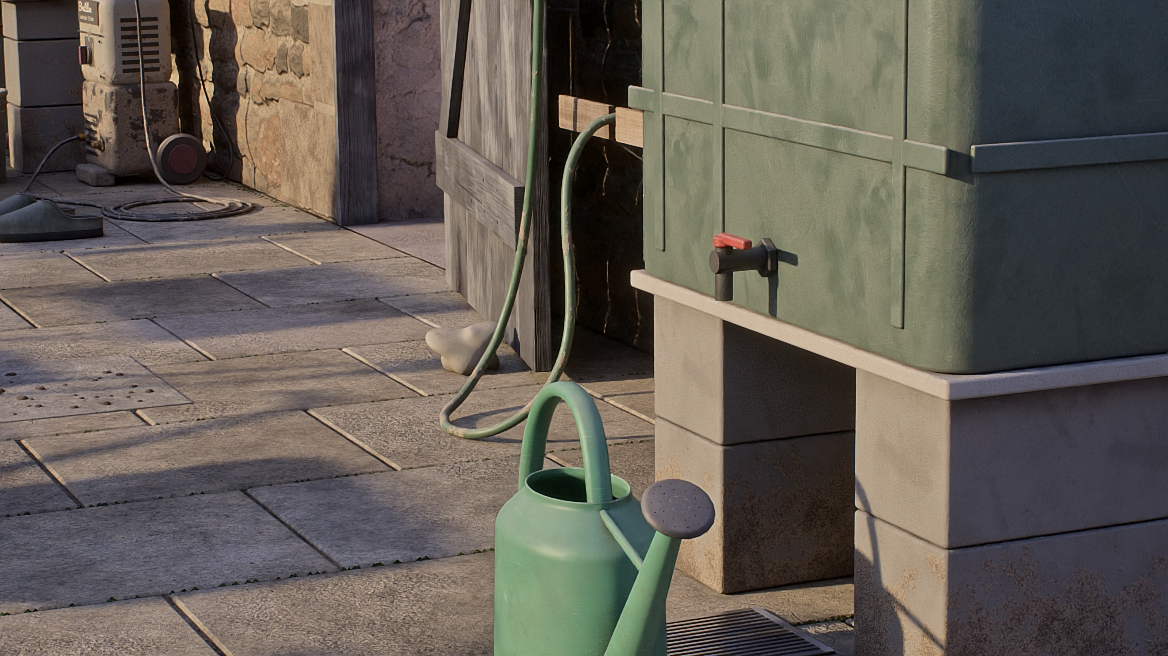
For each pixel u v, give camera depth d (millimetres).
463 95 5182
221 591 3335
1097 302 2766
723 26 3090
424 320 5215
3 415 4368
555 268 5254
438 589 3334
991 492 2775
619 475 3917
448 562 3458
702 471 3302
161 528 3646
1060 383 2752
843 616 3195
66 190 7226
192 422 4310
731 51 3080
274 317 5256
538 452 3005
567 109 4361
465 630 3159
